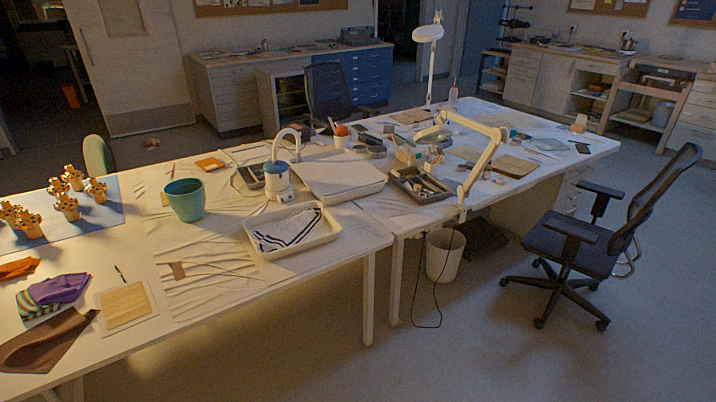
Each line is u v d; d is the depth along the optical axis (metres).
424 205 1.951
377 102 5.768
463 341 2.141
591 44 5.237
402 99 6.214
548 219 1.966
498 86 6.123
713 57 4.242
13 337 1.249
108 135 4.854
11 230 1.765
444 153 2.382
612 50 4.915
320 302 2.396
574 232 1.868
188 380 1.939
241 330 2.210
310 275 1.513
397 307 2.160
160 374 1.968
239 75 4.449
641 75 4.785
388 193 2.059
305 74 3.286
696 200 3.457
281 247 1.611
